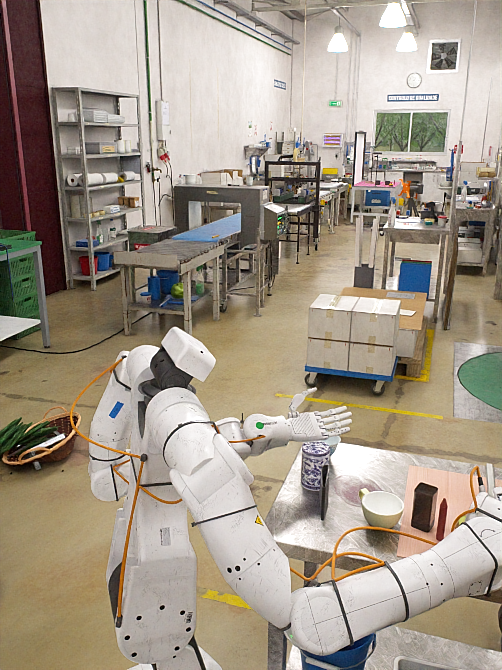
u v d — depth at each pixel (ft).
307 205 28.791
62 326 18.443
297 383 14.324
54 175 21.418
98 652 6.870
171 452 3.035
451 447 11.430
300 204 29.135
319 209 29.866
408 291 17.970
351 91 50.476
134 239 19.953
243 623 7.287
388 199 45.508
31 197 20.400
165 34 29.245
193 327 18.428
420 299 17.101
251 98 42.306
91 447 4.417
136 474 3.731
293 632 2.771
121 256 16.389
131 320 19.080
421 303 16.688
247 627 7.228
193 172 34.081
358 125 51.104
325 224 39.861
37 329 17.974
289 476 5.282
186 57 31.716
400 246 32.115
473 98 47.848
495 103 47.481
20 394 13.626
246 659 6.789
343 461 5.530
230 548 2.862
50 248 21.708
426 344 17.059
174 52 30.345
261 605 2.829
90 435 4.417
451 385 14.268
